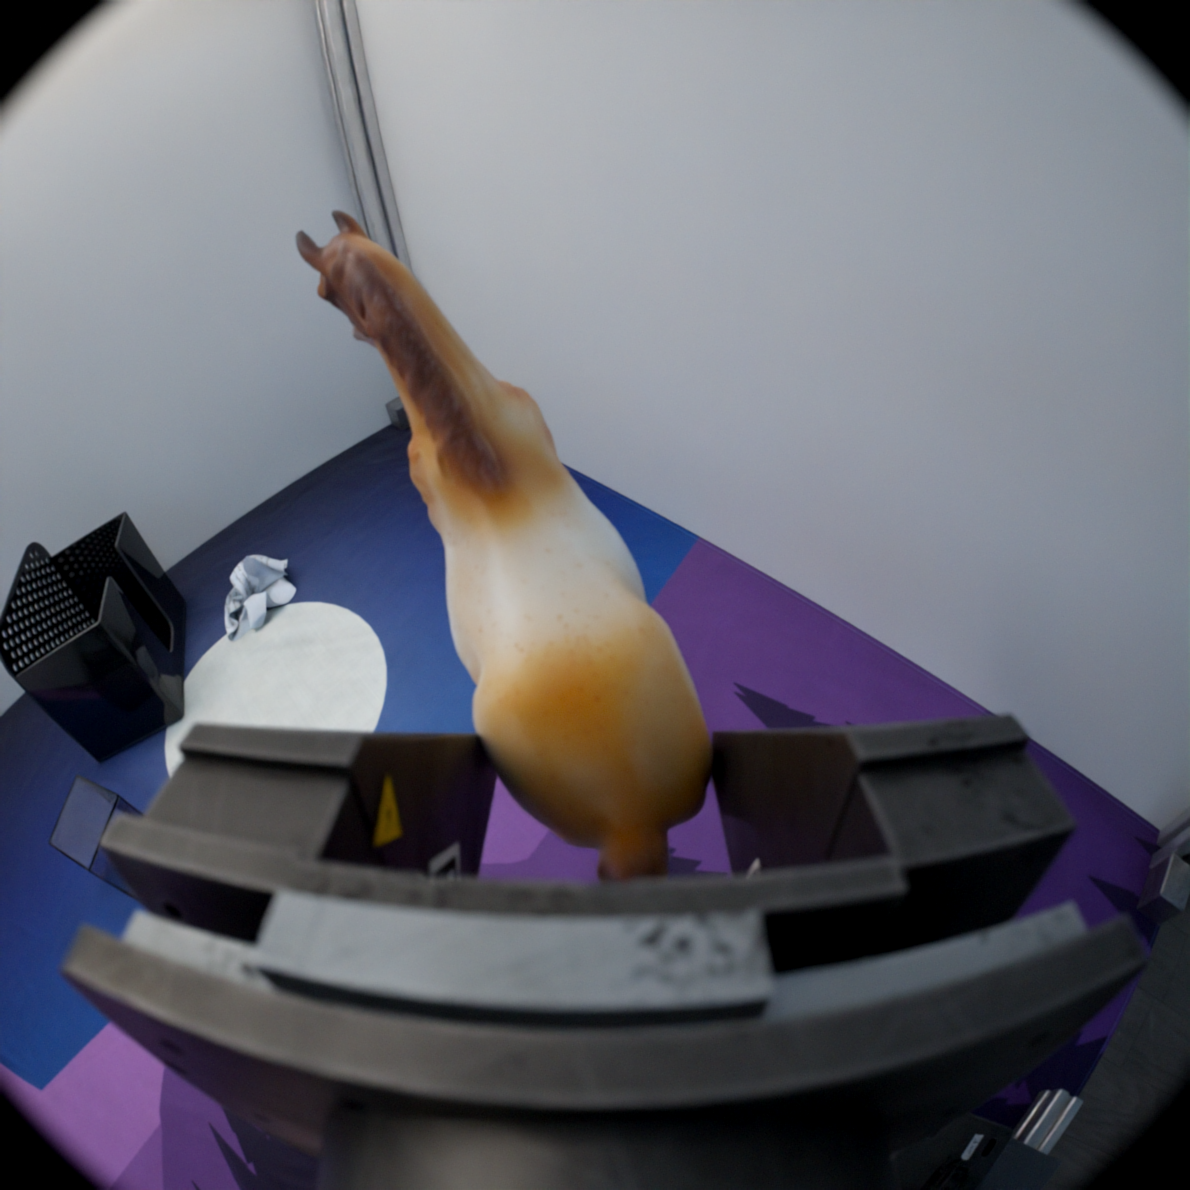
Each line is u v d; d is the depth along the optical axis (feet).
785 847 0.280
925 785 0.191
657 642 0.432
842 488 1.434
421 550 2.113
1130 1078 1.728
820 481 1.477
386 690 1.708
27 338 1.326
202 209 1.615
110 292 1.519
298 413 2.417
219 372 2.049
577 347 1.873
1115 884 0.990
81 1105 0.718
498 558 0.454
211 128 1.425
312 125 1.708
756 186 1.074
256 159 1.644
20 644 1.304
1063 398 0.853
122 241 1.443
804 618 1.721
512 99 1.331
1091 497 0.905
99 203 1.276
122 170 1.266
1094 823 1.122
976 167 0.707
